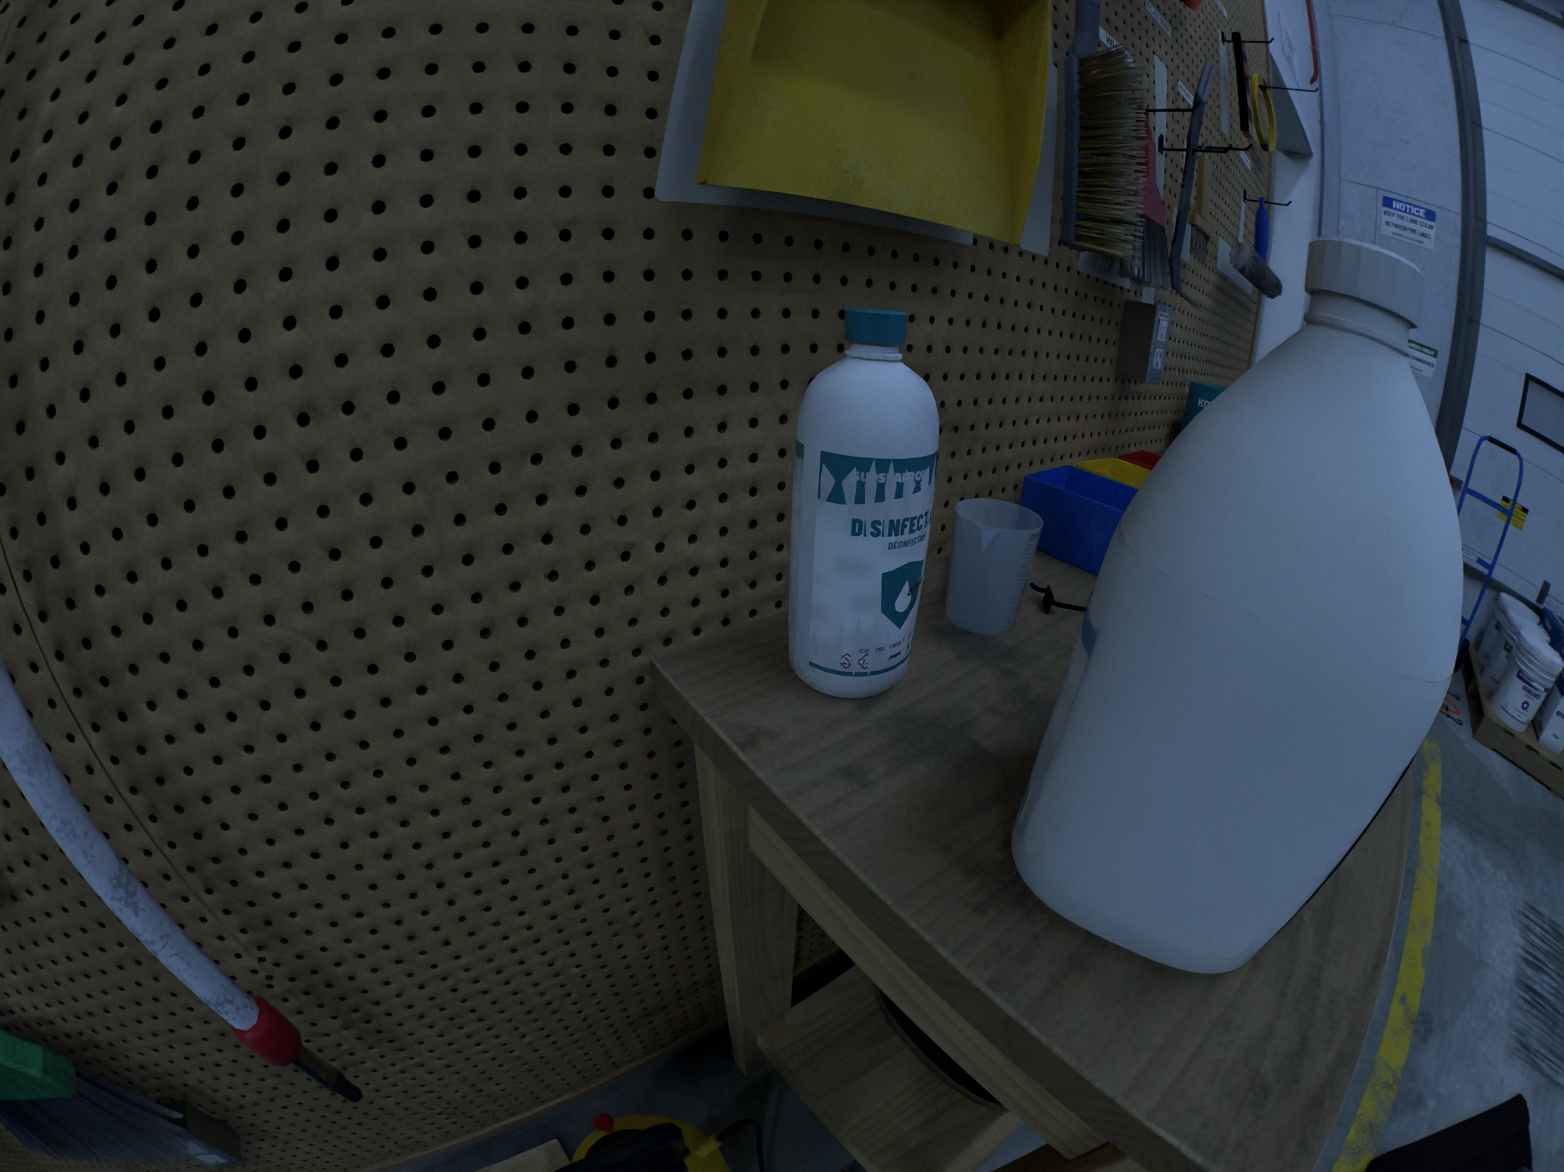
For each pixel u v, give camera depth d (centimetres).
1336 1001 16.7
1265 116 78.6
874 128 29.7
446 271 24.1
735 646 43.4
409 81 17.6
